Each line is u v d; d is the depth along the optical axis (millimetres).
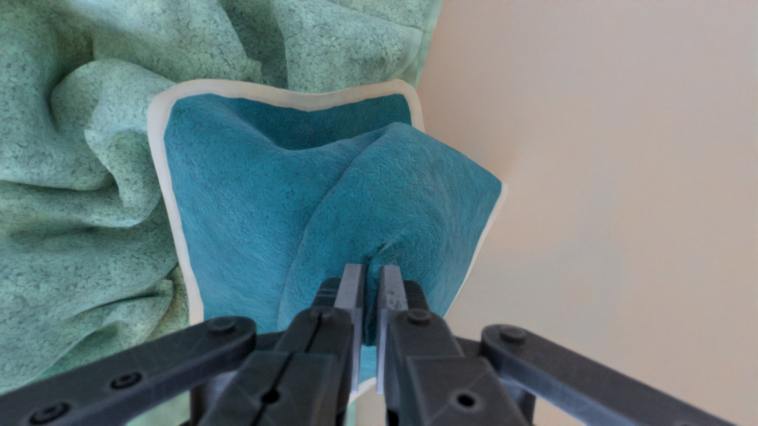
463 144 198
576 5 196
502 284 206
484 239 199
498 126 199
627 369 215
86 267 139
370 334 103
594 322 211
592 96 201
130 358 52
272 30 162
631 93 202
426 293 125
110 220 143
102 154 136
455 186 161
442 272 131
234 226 125
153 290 171
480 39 195
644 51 201
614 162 204
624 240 208
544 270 207
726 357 218
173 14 123
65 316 141
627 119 203
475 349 70
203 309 171
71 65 156
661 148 206
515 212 203
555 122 201
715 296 215
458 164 169
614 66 200
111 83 124
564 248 207
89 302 144
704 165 208
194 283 162
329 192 119
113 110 122
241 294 156
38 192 136
